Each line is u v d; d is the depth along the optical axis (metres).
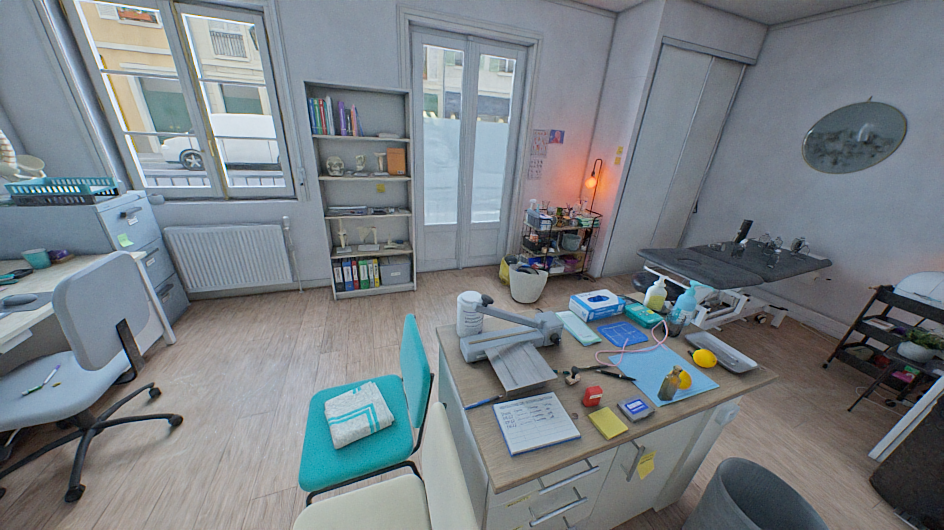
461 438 0.974
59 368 1.339
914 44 2.217
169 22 1.999
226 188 2.497
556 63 2.963
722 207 3.560
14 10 1.715
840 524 1.342
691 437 1.090
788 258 2.588
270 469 1.420
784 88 2.941
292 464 1.448
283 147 2.522
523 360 0.954
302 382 1.910
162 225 2.378
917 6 2.188
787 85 2.918
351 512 0.919
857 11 2.461
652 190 3.393
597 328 1.233
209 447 1.496
